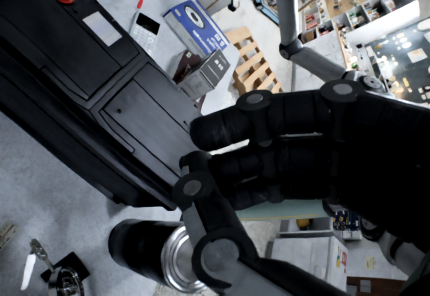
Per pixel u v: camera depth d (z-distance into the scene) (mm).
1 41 188
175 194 93
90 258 350
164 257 253
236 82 2121
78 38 241
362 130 68
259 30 3002
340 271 1541
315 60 773
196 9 691
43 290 285
